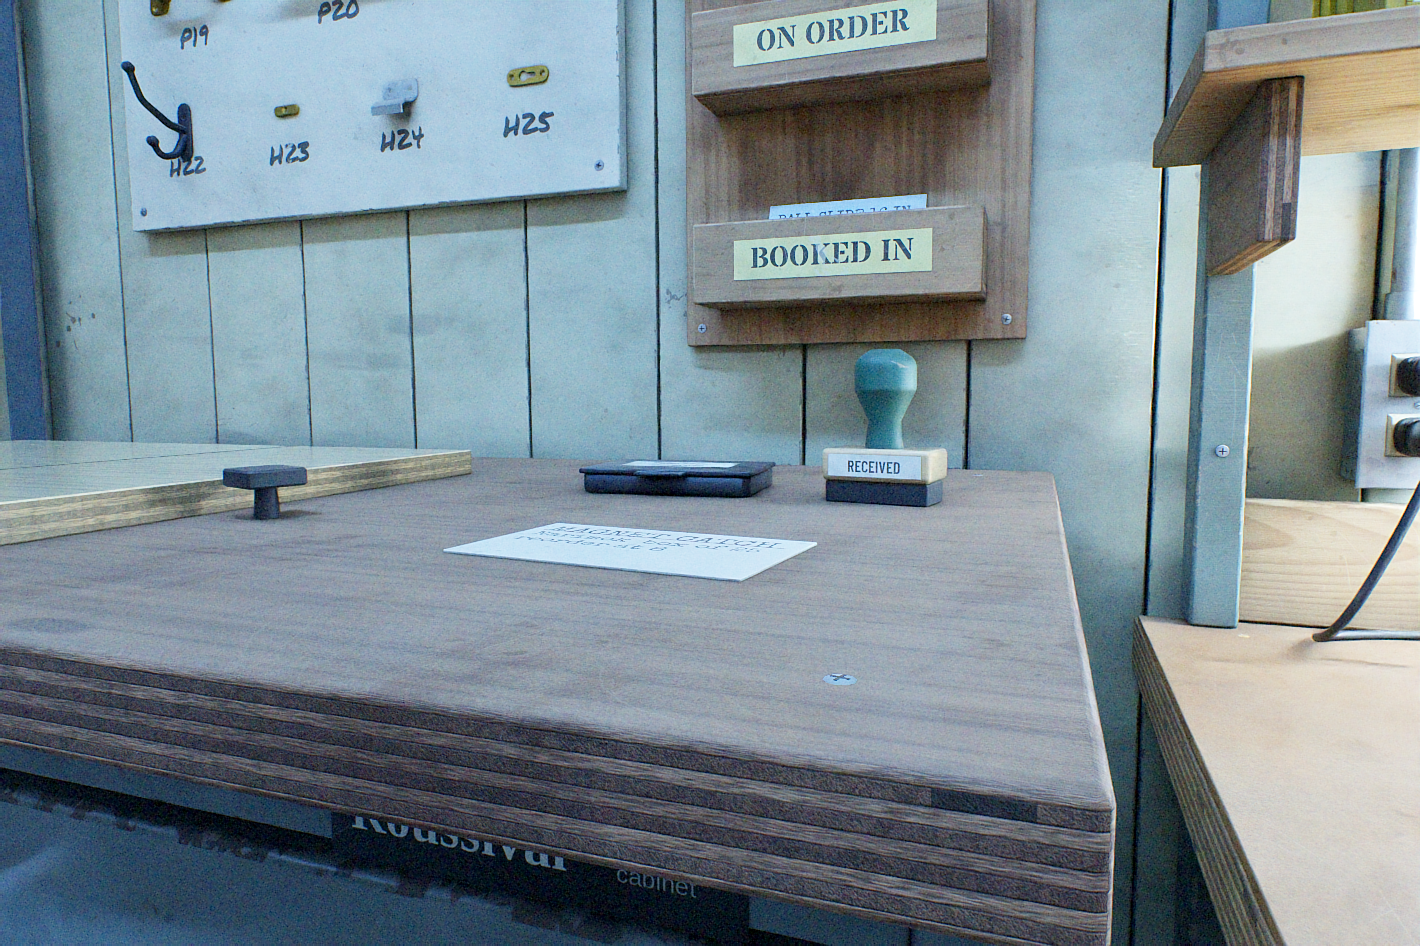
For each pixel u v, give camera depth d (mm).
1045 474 644
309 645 222
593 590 281
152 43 955
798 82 664
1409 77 442
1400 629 584
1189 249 652
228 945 239
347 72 871
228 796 236
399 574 306
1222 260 530
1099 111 665
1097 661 700
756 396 777
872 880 153
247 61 913
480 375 874
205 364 998
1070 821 141
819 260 669
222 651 217
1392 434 580
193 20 933
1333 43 415
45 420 1098
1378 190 610
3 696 231
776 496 521
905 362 475
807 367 760
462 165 836
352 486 555
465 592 279
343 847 223
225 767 205
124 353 1041
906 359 477
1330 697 467
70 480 456
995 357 706
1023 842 144
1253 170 459
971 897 148
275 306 956
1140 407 673
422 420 903
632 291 809
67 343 1072
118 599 272
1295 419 639
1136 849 707
